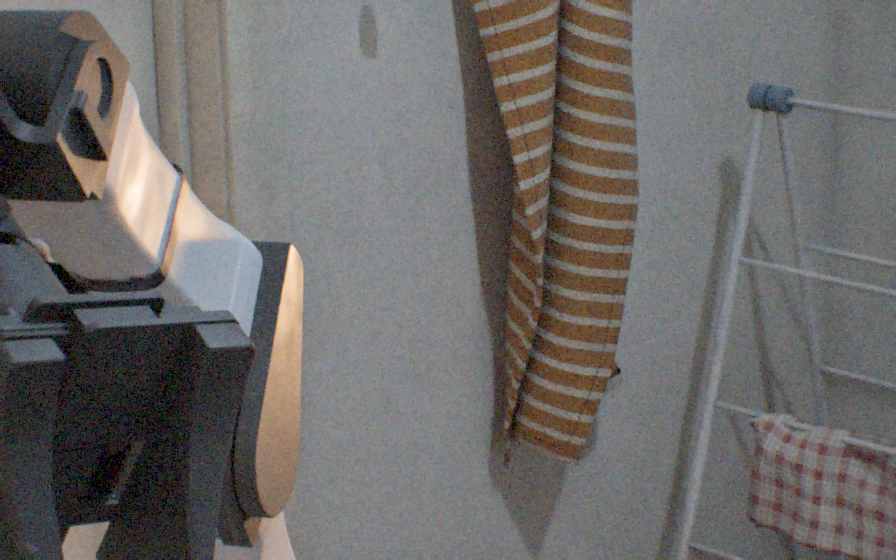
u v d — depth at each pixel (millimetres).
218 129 1840
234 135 1837
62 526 645
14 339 582
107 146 704
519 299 2104
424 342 2095
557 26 1995
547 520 2306
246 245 892
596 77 2018
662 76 2309
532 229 2019
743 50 2419
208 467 626
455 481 2173
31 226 768
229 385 625
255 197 1864
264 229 1879
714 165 2417
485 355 2171
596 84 2020
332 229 1966
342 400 2021
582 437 2129
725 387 2524
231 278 881
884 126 2546
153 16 1856
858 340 2651
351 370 2023
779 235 2551
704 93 2376
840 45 2566
